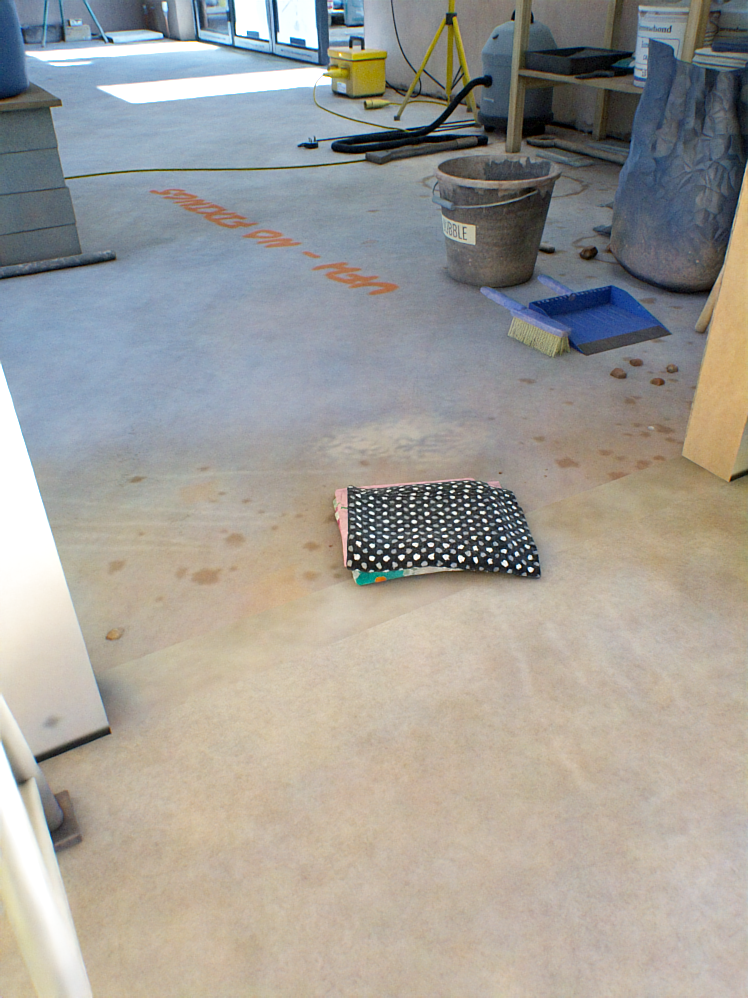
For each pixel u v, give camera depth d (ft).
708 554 3.799
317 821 2.660
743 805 2.688
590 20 11.782
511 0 13.041
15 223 7.173
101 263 7.507
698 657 3.250
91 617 3.494
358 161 10.970
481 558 3.609
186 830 2.639
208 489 4.317
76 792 2.764
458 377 5.406
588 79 9.810
